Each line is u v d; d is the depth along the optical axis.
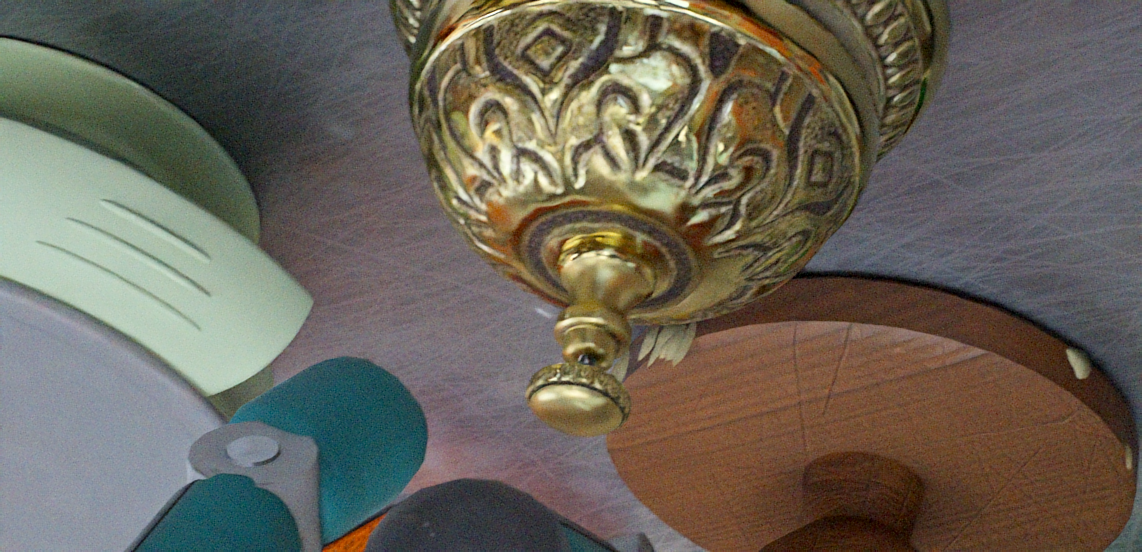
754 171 0.381
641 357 0.497
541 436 0.553
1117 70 0.414
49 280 0.420
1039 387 0.473
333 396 0.308
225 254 0.428
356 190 0.486
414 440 0.314
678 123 0.376
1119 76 0.415
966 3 0.407
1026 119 0.429
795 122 0.383
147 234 0.420
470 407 0.548
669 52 0.375
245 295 0.431
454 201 0.401
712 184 0.381
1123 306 0.470
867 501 0.497
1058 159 0.437
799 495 0.521
